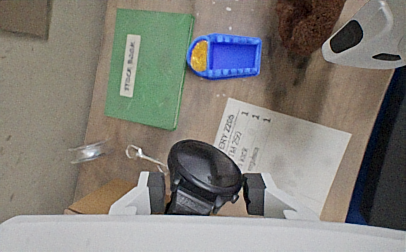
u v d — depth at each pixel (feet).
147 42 1.815
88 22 1.922
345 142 1.513
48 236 0.429
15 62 1.487
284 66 1.597
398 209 3.146
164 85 1.788
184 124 1.829
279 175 1.635
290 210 0.476
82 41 1.910
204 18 1.744
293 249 0.382
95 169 2.105
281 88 1.608
